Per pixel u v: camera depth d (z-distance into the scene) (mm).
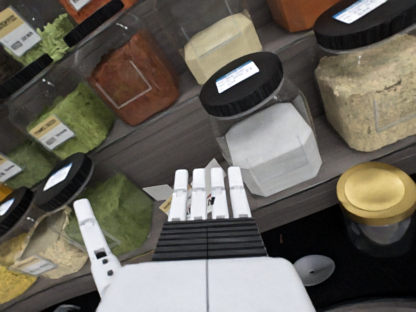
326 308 287
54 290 476
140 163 451
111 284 80
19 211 389
